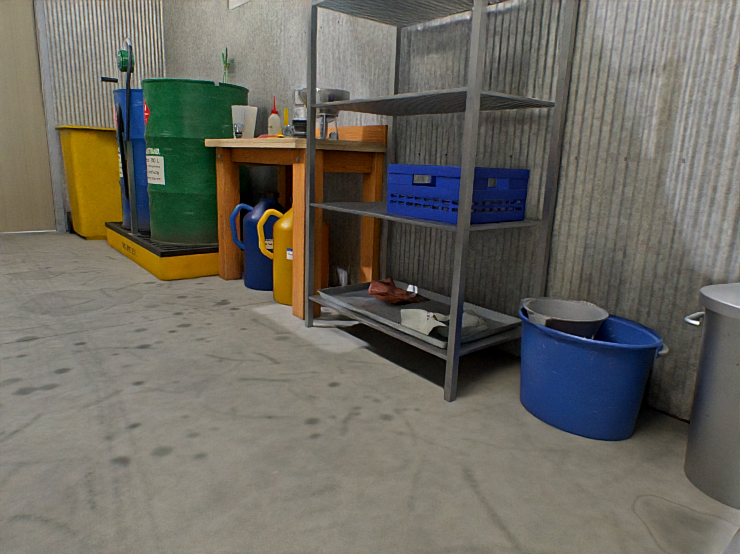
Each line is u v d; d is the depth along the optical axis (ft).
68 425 4.065
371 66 7.288
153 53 13.861
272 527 3.039
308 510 3.198
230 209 8.684
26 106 12.486
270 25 9.368
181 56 13.070
